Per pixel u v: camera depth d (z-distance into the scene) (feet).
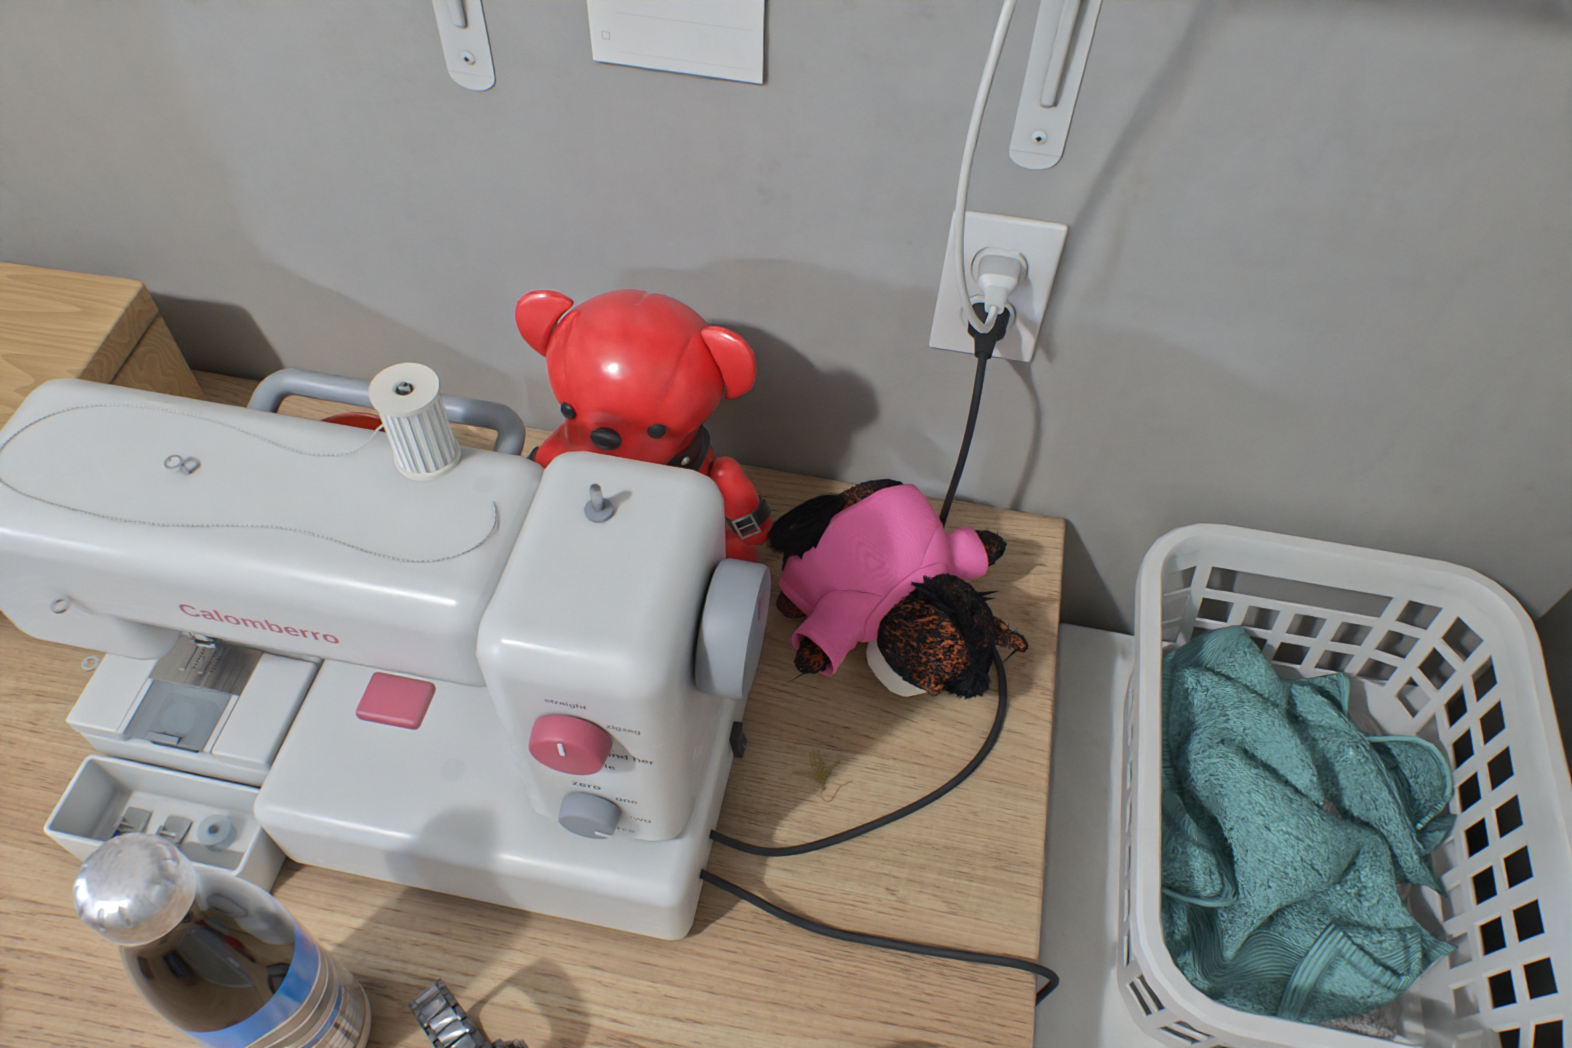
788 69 2.172
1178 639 3.049
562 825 2.001
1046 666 2.726
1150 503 2.929
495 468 1.841
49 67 2.519
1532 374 2.385
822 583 2.468
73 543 1.764
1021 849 2.463
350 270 2.835
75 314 2.617
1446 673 3.250
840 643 2.453
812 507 2.484
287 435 1.871
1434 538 2.828
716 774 2.280
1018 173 2.250
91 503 1.782
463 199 2.582
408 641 1.765
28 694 2.625
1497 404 2.465
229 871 2.235
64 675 2.655
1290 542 2.750
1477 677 3.236
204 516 1.772
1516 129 1.989
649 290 2.686
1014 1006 2.276
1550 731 2.471
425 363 3.057
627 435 2.269
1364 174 2.110
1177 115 2.092
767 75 2.190
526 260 2.690
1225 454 2.742
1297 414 2.599
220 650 2.385
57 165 2.749
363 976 2.282
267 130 2.537
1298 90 2.010
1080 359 2.594
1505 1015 2.382
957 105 2.162
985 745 2.581
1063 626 3.257
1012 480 2.962
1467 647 3.139
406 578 1.719
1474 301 2.275
